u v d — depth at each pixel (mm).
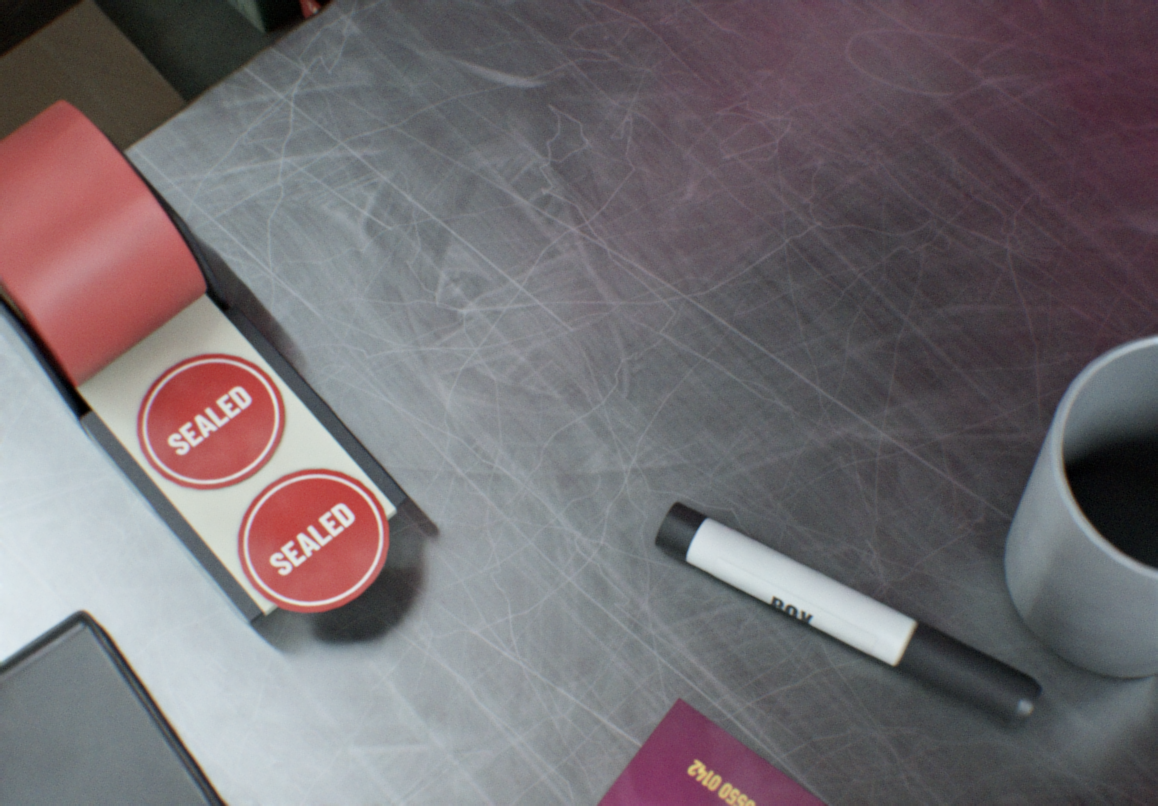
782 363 750
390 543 726
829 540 723
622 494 732
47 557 727
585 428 742
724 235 770
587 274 765
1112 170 778
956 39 801
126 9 1601
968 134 785
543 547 725
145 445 713
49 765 695
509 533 727
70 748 697
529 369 751
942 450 736
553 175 781
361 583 692
